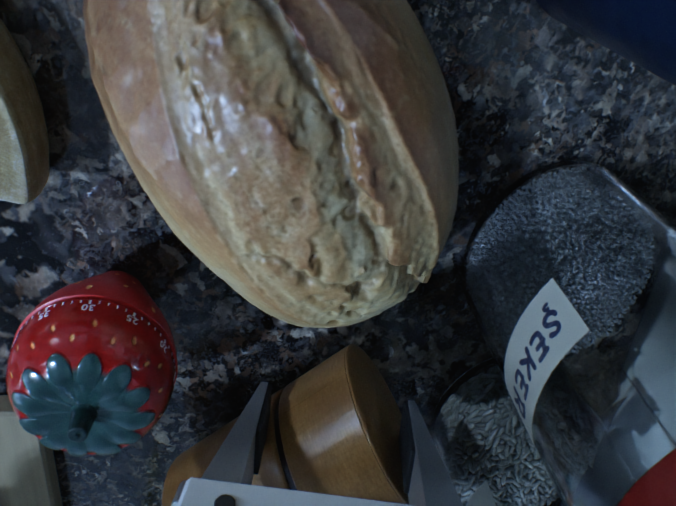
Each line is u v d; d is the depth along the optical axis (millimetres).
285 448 231
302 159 133
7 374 184
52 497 285
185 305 248
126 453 293
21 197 181
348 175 142
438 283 265
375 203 145
